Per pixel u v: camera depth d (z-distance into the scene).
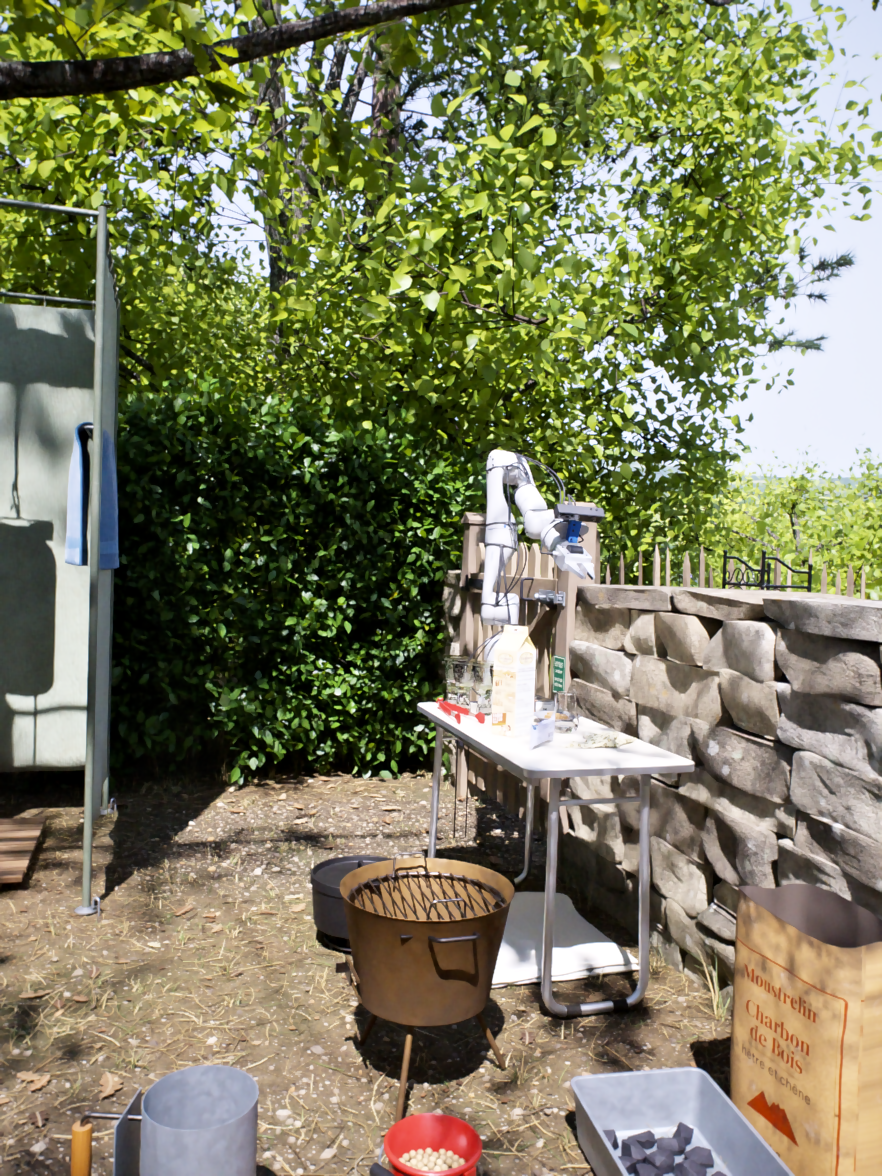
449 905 1.856
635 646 2.488
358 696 4.037
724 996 2.044
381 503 4.065
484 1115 1.642
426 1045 1.856
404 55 3.314
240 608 4.160
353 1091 1.701
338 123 3.599
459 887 1.855
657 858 2.343
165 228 3.941
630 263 5.080
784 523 10.466
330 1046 1.852
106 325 2.699
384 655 4.082
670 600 2.327
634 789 2.486
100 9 2.527
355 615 4.483
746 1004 1.541
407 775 4.146
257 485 3.816
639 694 2.453
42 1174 1.451
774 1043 1.480
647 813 2.040
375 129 8.254
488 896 1.809
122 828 3.232
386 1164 1.501
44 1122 1.567
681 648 2.246
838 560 9.222
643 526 6.365
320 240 4.873
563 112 7.037
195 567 3.735
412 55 3.316
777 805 1.926
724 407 5.822
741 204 4.476
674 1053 1.872
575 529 2.286
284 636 3.949
